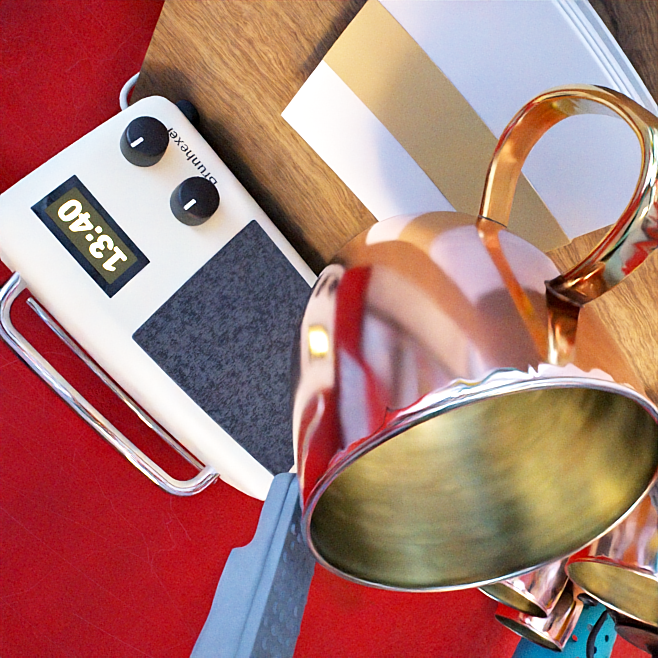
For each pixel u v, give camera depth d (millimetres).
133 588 323
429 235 104
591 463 112
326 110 182
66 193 227
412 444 159
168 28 246
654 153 67
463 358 74
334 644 407
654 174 67
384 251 106
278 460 283
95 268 234
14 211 214
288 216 317
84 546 310
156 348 248
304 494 89
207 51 243
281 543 104
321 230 306
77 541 308
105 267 237
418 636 463
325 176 266
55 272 225
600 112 93
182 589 343
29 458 300
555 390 137
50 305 240
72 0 353
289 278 300
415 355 79
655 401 223
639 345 206
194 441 269
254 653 81
